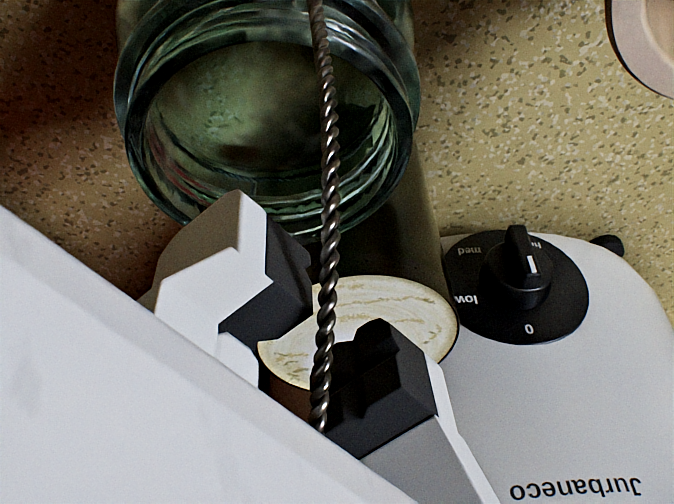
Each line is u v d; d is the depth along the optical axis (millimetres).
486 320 339
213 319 76
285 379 305
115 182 356
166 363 53
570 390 317
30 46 299
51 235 378
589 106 346
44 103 320
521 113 346
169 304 72
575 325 339
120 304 54
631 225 411
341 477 64
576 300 349
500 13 306
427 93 333
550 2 304
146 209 371
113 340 50
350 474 65
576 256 376
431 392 117
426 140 353
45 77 310
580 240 393
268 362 295
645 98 345
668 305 470
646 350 347
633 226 411
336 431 114
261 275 93
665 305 470
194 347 59
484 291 349
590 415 310
